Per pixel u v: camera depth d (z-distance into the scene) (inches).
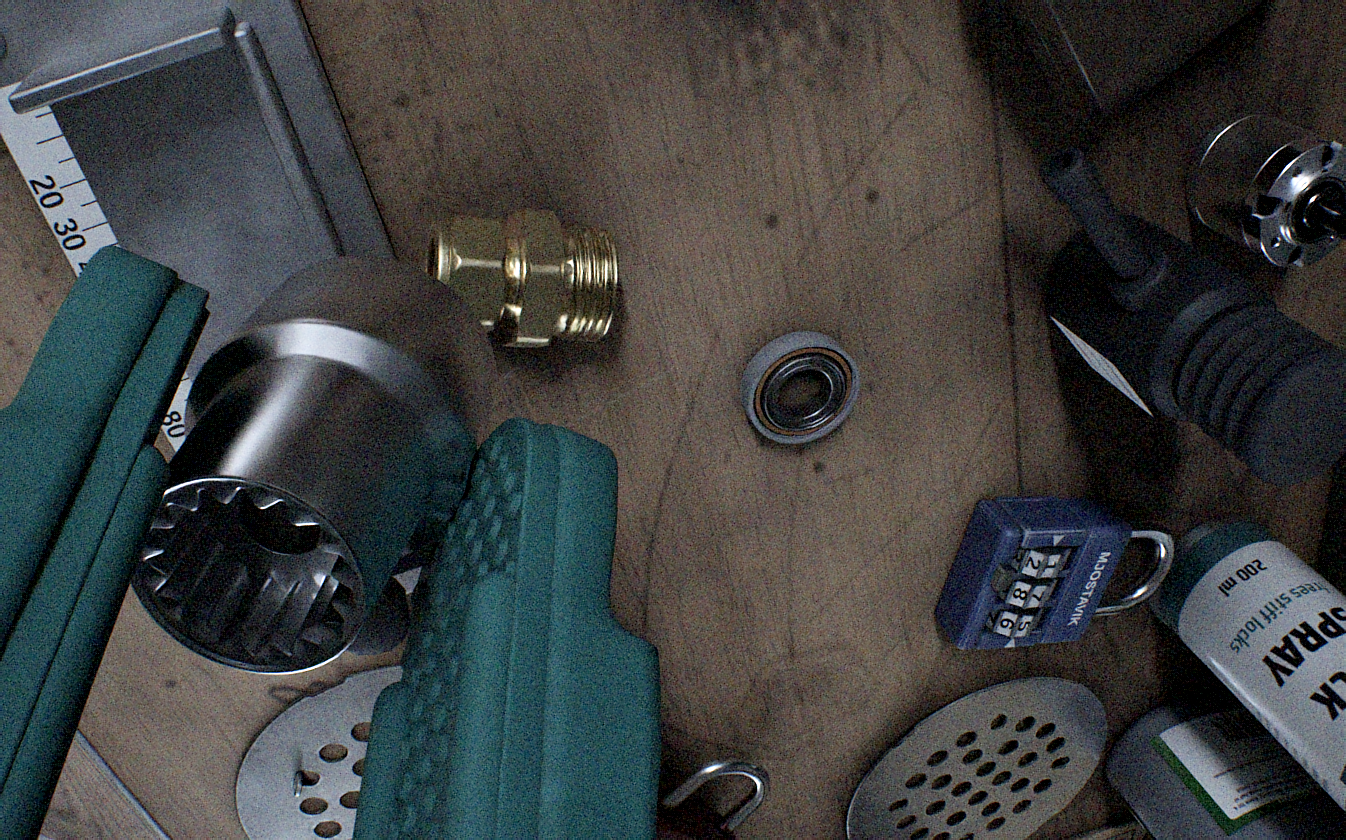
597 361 11.02
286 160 8.49
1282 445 9.48
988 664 15.18
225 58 8.33
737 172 10.42
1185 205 12.12
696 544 12.56
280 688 11.93
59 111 8.14
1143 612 15.65
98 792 54.54
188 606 3.90
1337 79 11.85
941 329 12.01
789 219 10.82
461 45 9.11
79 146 8.32
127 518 3.12
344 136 8.93
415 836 3.66
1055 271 11.85
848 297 11.47
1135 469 14.05
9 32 7.76
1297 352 9.45
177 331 3.64
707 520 12.42
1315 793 15.23
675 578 12.72
